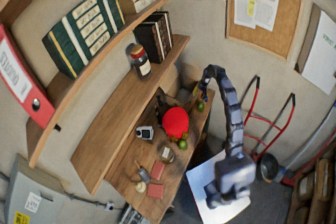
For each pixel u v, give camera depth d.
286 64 0.621
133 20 0.475
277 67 0.689
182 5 0.840
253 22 0.613
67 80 0.359
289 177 1.164
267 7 0.490
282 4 0.409
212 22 0.809
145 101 0.693
